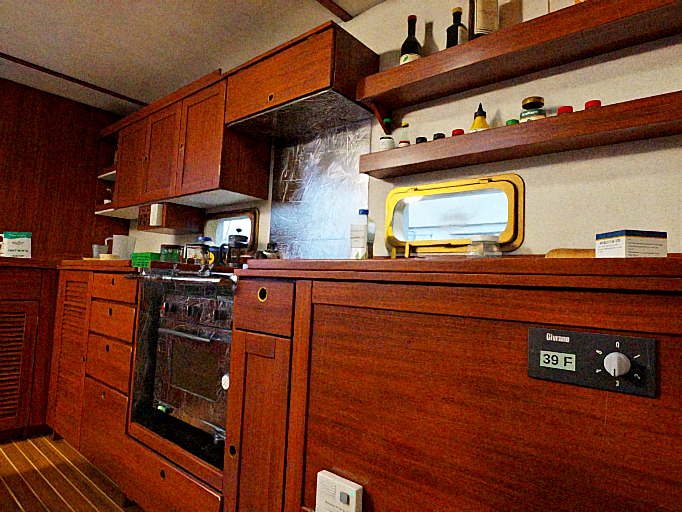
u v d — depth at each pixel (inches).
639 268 23.27
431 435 31.37
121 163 106.33
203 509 47.85
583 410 25.14
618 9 41.20
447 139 53.82
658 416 22.80
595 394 24.82
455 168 58.56
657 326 22.96
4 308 82.07
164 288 66.96
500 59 50.07
